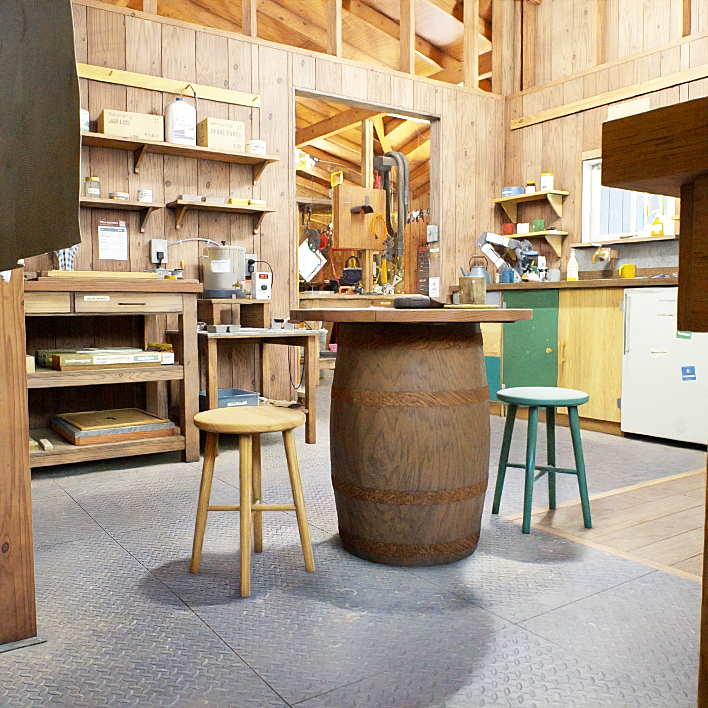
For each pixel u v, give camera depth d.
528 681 1.399
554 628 1.631
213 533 2.329
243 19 4.251
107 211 3.768
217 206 3.930
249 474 1.843
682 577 1.932
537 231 5.006
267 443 3.867
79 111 0.903
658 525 2.393
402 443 1.961
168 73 3.911
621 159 0.378
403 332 1.972
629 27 4.585
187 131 3.820
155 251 3.886
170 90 3.904
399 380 1.966
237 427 1.806
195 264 4.063
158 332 3.962
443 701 1.330
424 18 5.907
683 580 1.911
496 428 4.318
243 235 4.223
